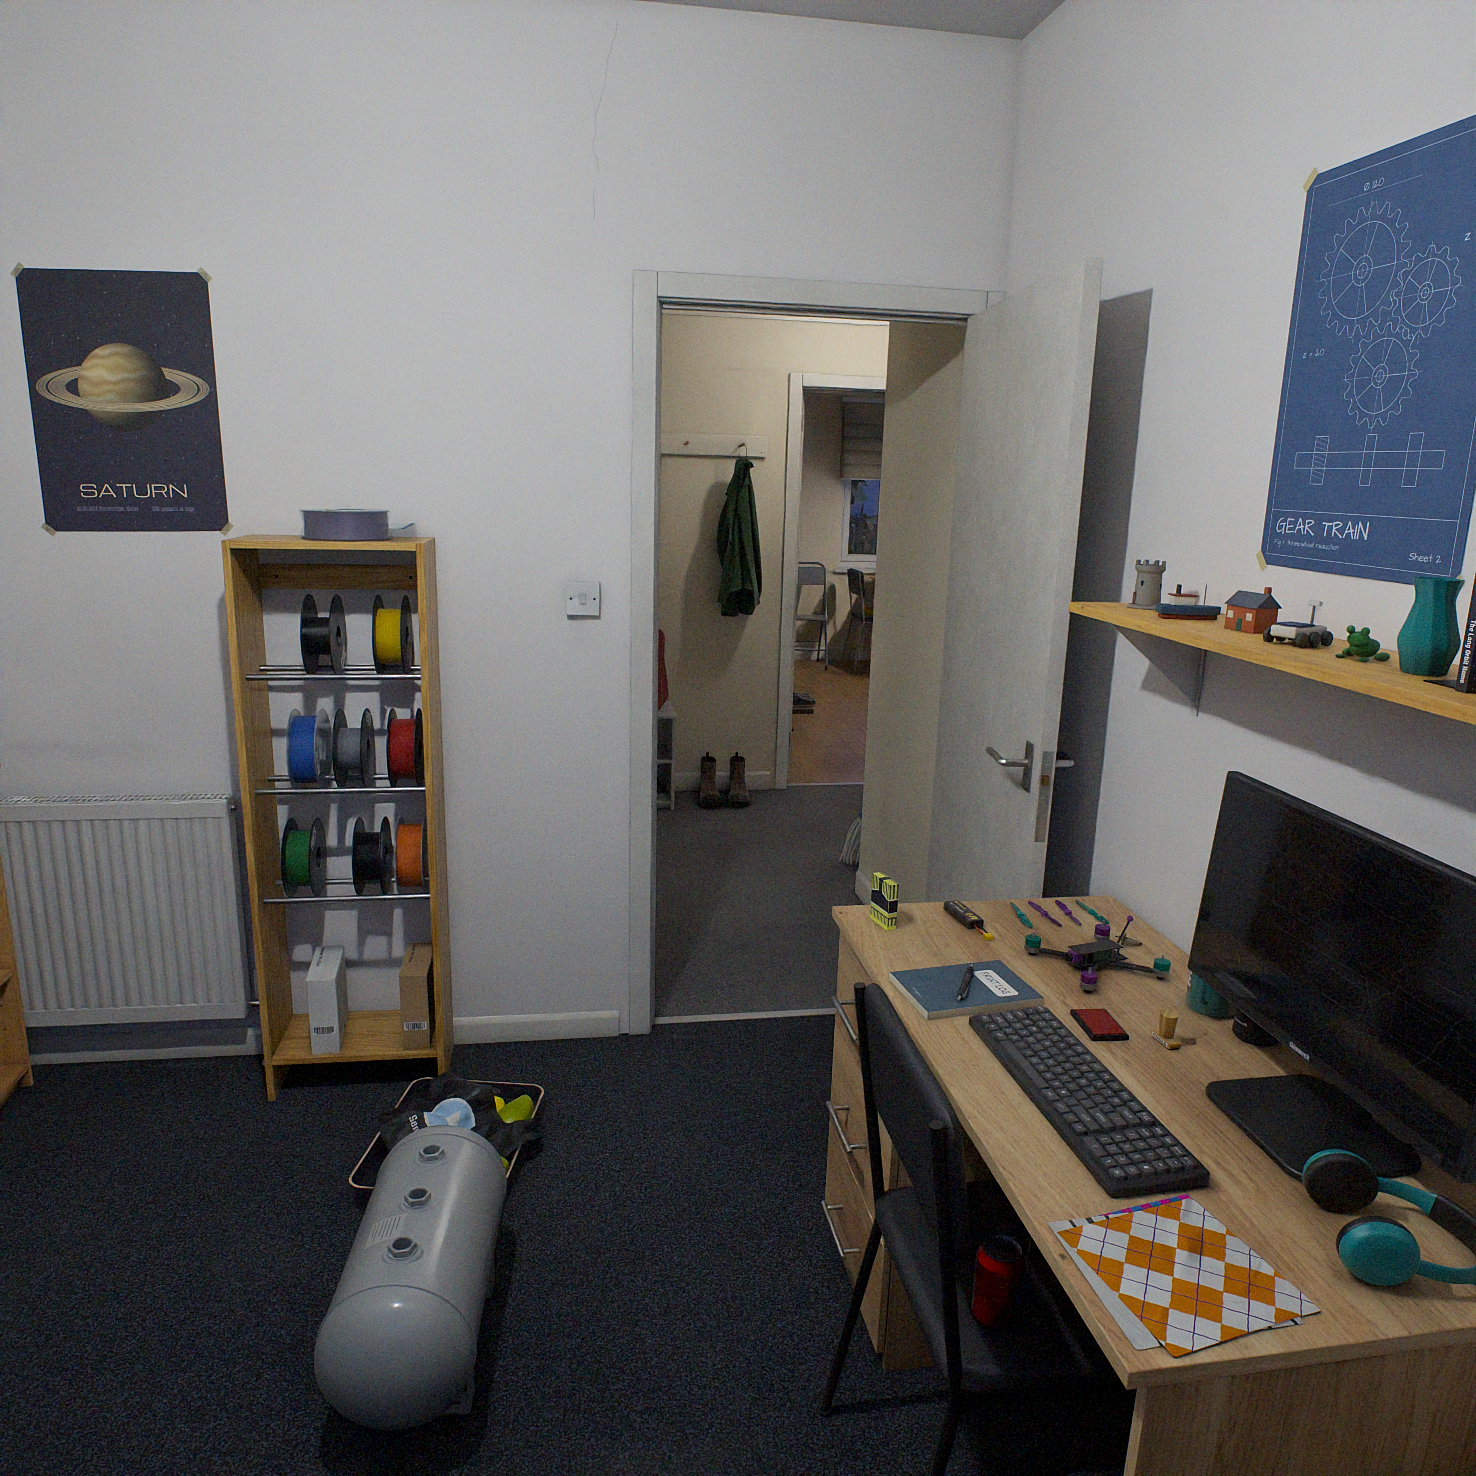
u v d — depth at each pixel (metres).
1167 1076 1.567
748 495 5.113
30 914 2.688
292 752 2.570
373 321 2.580
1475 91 1.344
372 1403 1.644
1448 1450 1.153
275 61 2.419
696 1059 2.995
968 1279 1.554
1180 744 2.032
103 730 2.698
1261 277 1.774
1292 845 1.449
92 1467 1.703
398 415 2.638
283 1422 1.804
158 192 2.442
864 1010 1.655
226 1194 2.373
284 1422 1.804
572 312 2.647
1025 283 2.674
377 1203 1.944
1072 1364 1.406
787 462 5.227
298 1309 2.053
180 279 2.491
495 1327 2.028
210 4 2.371
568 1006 3.077
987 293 2.784
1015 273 2.731
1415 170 1.444
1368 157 1.529
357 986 2.962
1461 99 1.366
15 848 2.640
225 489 2.612
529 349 2.651
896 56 2.627
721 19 2.546
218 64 2.402
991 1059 1.603
